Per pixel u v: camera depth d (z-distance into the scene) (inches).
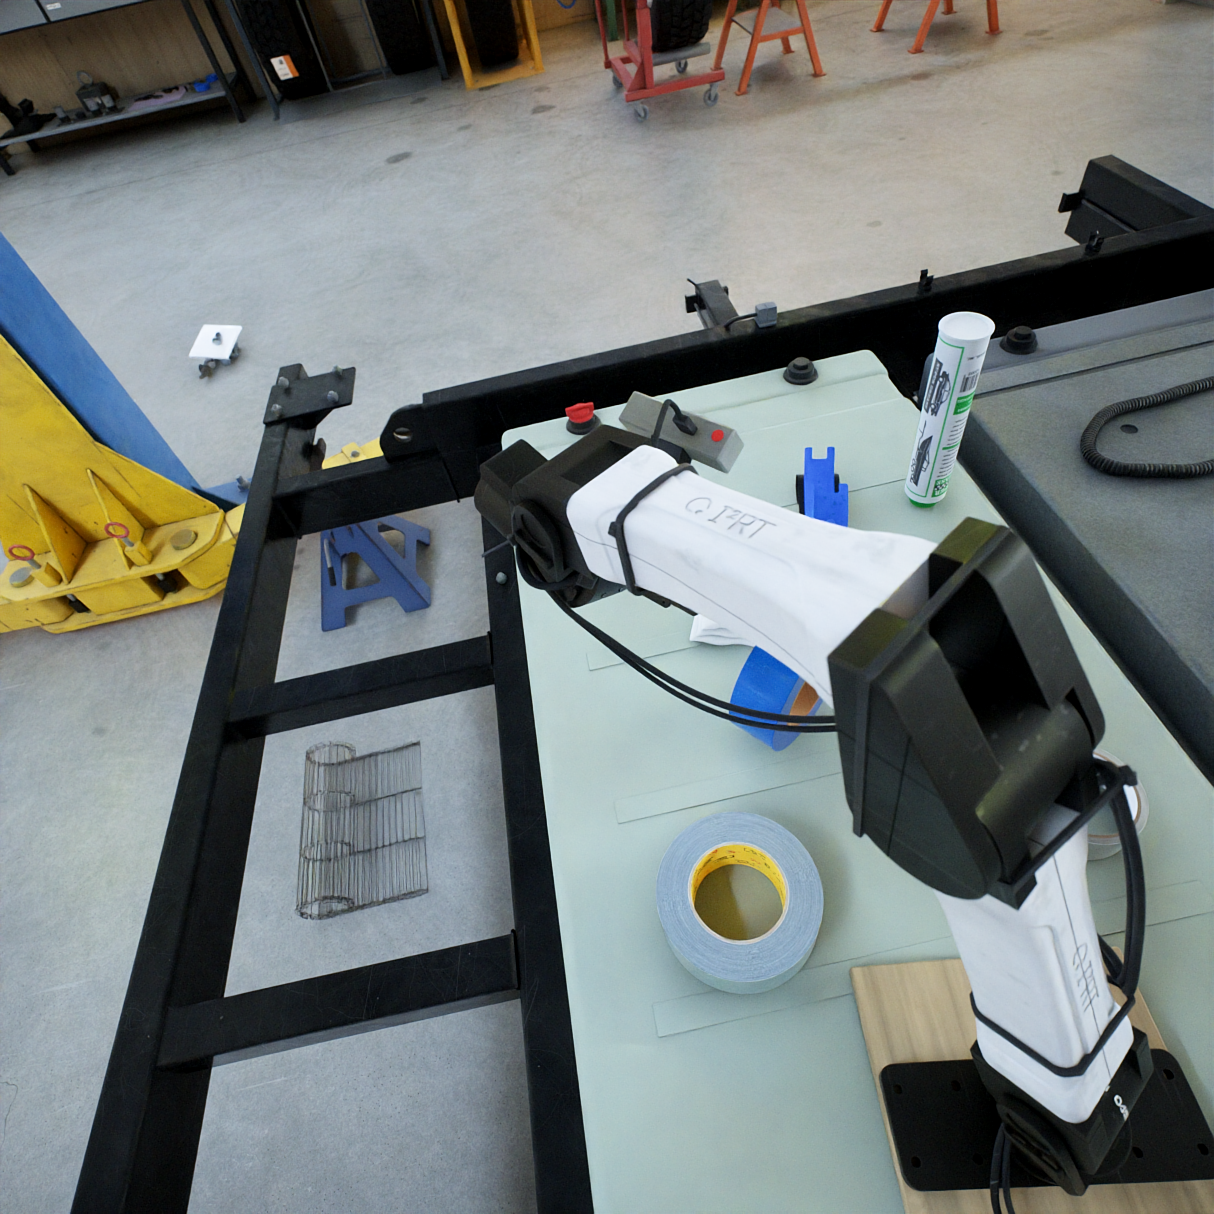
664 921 22.65
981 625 10.82
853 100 129.68
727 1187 19.73
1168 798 24.55
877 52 144.13
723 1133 20.49
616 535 14.13
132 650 68.25
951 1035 20.74
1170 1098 18.87
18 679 68.10
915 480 33.56
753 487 37.36
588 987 23.45
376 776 55.44
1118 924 22.34
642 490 14.29
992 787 10.44
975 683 11.61
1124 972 14.32
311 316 107.49
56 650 69.85
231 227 137.01
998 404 38.30
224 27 185.58
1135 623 29.69
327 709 36.84
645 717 29.63
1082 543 31.89
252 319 110.00
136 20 181.91
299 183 147.27
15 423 59.57
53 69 186.26
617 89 154.61
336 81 188.41
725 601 12.98
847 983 22.39
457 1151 39.45
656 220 110.26
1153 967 21.54
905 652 9.58
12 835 57.03
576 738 29.47
